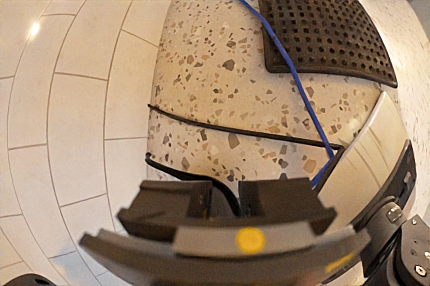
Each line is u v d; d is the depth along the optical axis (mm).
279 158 137
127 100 178
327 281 86
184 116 186
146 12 158
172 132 197
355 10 59
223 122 162
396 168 60
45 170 87
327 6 84
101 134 152
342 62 94
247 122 149
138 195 56
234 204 136
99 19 103
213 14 155
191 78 177
